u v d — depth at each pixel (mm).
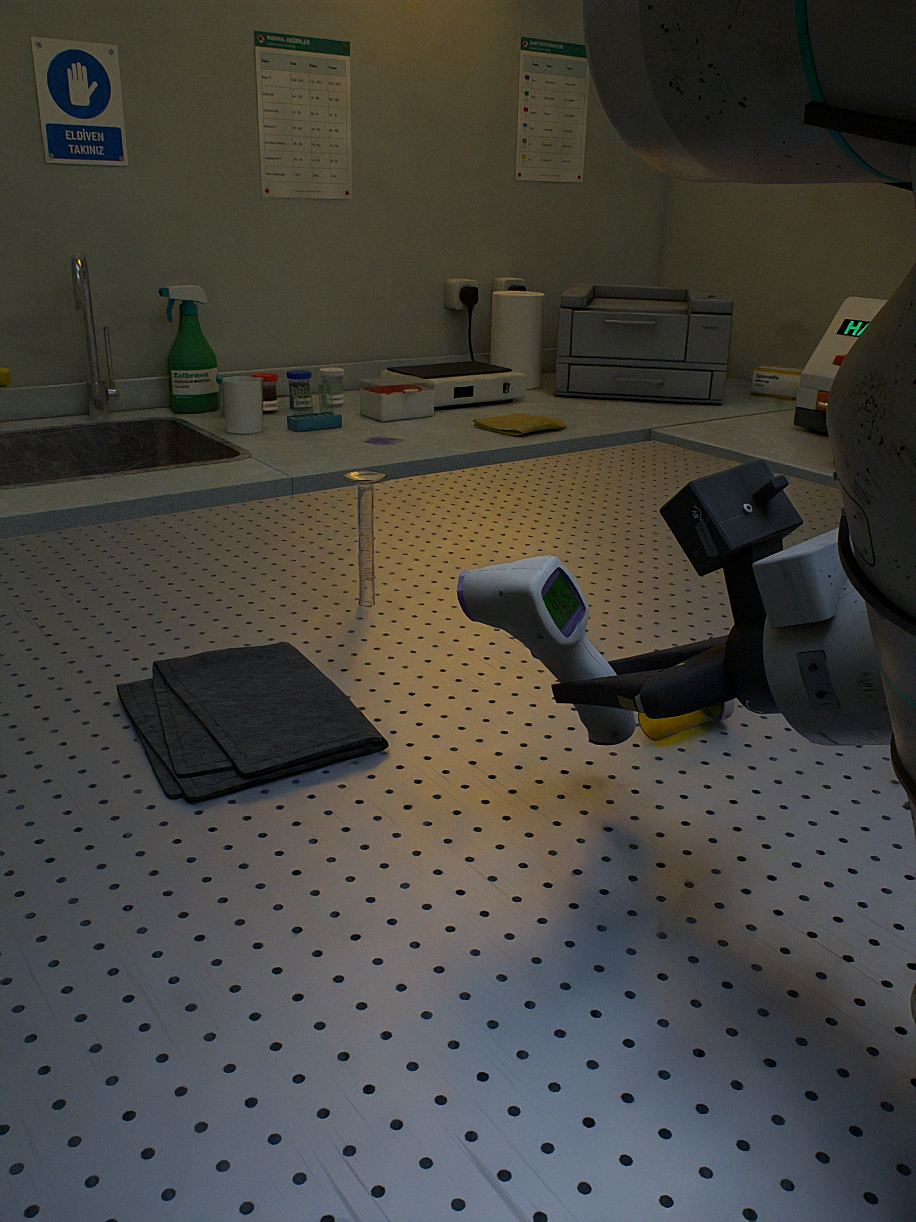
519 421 1955
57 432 1877
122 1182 449
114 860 665
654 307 2315
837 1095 502
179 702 849
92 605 1074
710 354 2207
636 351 2230
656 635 1034
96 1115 481
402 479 1586
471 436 1896
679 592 1150
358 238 2239
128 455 1966
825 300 2371
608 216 2610
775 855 687
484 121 2322
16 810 716
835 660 504
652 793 756
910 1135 481
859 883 660
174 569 1183
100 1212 436
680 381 2233
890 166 259
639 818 725
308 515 1395
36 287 1904
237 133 2021
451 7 2190
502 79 2314
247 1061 513
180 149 1970
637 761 799
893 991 570
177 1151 464
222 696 852
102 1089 495
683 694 583
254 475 1596
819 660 512
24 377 1943
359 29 2093
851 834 712
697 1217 440
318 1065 512
